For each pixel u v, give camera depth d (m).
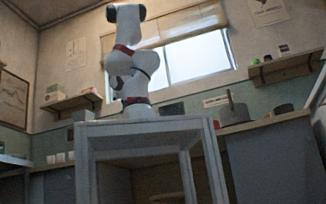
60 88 2.556
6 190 1.872
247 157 1.417
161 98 2.290
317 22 2.050
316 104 1.316
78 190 0.772
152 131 0.889
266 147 1.401
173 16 2.515
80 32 2.891
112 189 1.801
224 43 2.344
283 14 2.172
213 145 0.903
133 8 1.239
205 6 2.462
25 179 1.703
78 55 2.778
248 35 2.219
